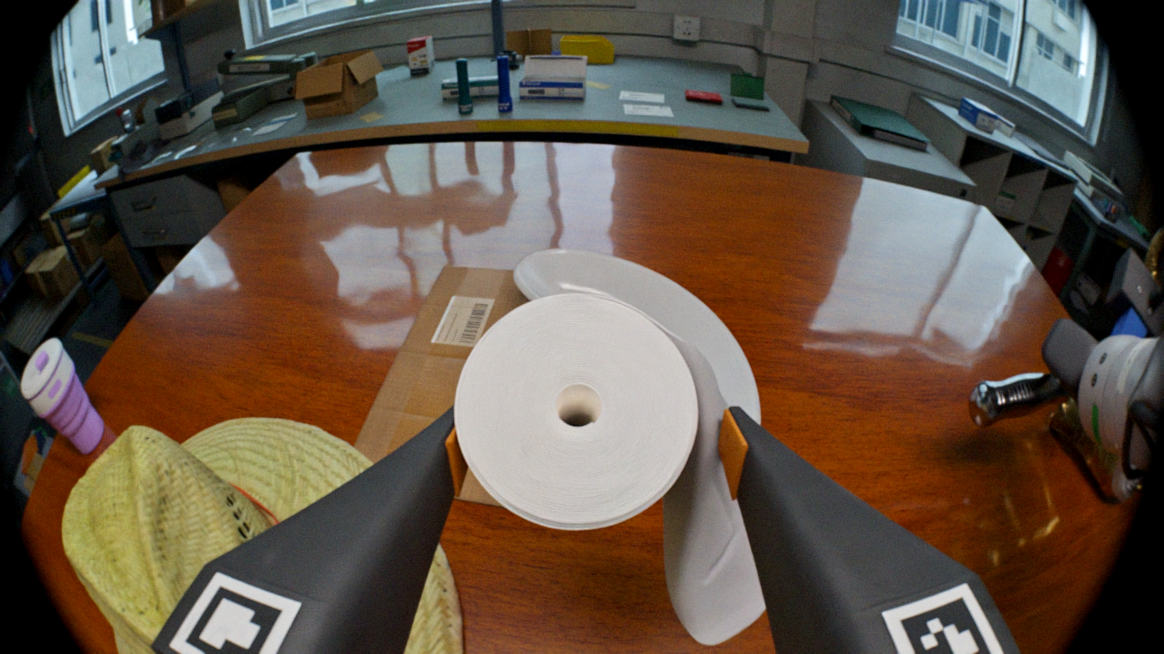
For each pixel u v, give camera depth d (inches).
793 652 2.39
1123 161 43.56
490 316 20.38
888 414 16.13
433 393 17.26
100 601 5.13
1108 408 4.92
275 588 2.11
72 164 71.63
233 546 8.09
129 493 6.93
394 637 2.64
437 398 17.08
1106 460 9.85
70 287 66.10
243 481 12.28
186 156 40.62
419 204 28.26
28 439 31.91
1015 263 24.78
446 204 28.11
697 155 33.61
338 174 32.68
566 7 55.39
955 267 23.89
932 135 50.74
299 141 39.45
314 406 16.77
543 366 4.53
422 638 10.18
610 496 4.06
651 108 39.48
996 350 18.37
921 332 19.56
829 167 52.60
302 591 2.14
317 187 31.26
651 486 4.10
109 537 5.83
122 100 64.07
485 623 11.23
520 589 12.07
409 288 22.11
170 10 41.96
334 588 2.26
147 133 48.20
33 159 67.97
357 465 14.38
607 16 55.00
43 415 10.24
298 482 12.85
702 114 38.88
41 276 60.45
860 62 53.13
